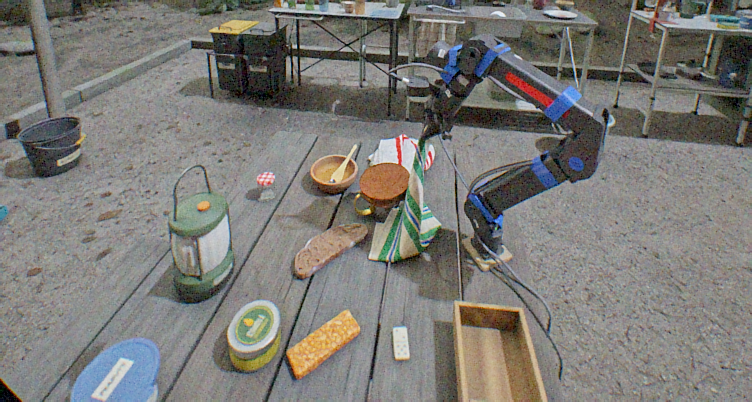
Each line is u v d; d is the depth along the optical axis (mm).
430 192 999
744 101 2601
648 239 1797
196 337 634
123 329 642
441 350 624
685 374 1245
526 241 1766
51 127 2243
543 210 1966
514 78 684
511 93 814
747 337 1361
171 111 2875
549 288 1537
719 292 1540
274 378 592
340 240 821
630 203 2033
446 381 582
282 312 677
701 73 2674
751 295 1528
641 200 2059
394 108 3037
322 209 928
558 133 2715
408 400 557
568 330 1377
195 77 3515
